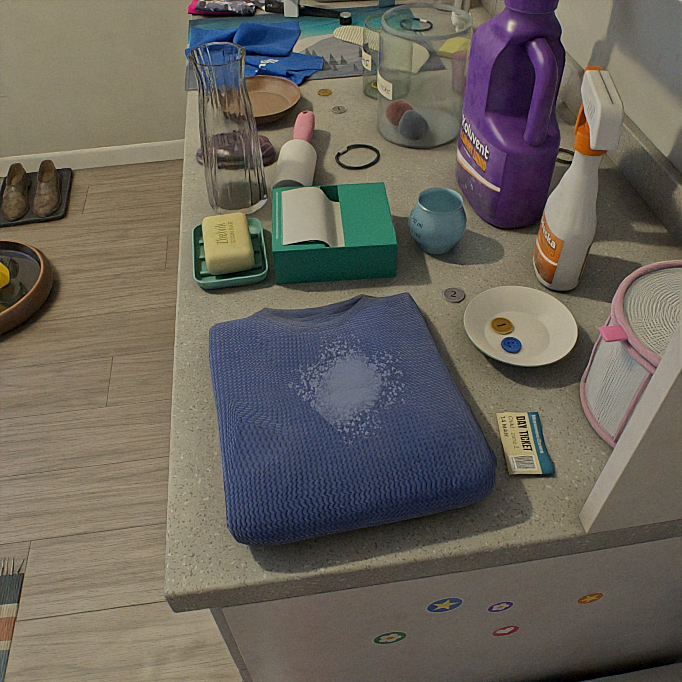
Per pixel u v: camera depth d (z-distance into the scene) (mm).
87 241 2306
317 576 519
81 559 1481
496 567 560
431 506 527
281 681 716
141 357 1914
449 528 544
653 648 859
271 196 842
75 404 1796
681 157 803
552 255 711
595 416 607
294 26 1295
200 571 522
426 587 570
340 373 607
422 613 618
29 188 2542
